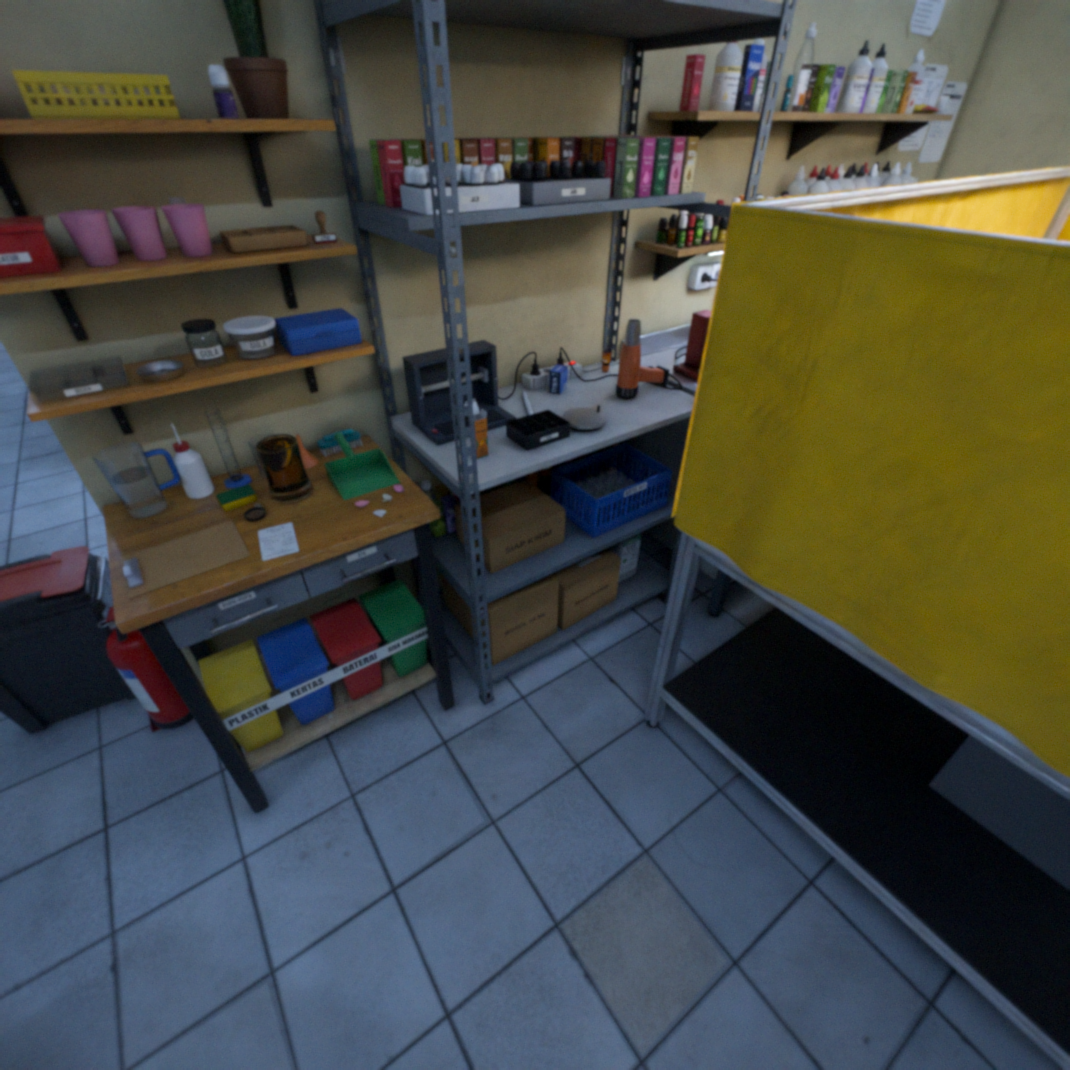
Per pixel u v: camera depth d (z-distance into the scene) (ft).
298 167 4.048
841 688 5.339
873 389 2.758
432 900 4.556
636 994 4.069
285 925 4.412
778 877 4.699
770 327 3.093
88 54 3.209
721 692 5.300
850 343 2.743
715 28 4.362
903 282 2.487
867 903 4.544
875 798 4.474
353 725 5.868
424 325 5.209
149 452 4.162
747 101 5.366
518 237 5.307
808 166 7.093
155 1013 3.975
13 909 4.495
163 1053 3.805
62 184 3.410
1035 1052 3.816
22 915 4.461
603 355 6.268
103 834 4.969
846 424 2.921
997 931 3.741
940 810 4.397
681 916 4.468
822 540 3.298
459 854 4.842
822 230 2.676
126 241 3.711
